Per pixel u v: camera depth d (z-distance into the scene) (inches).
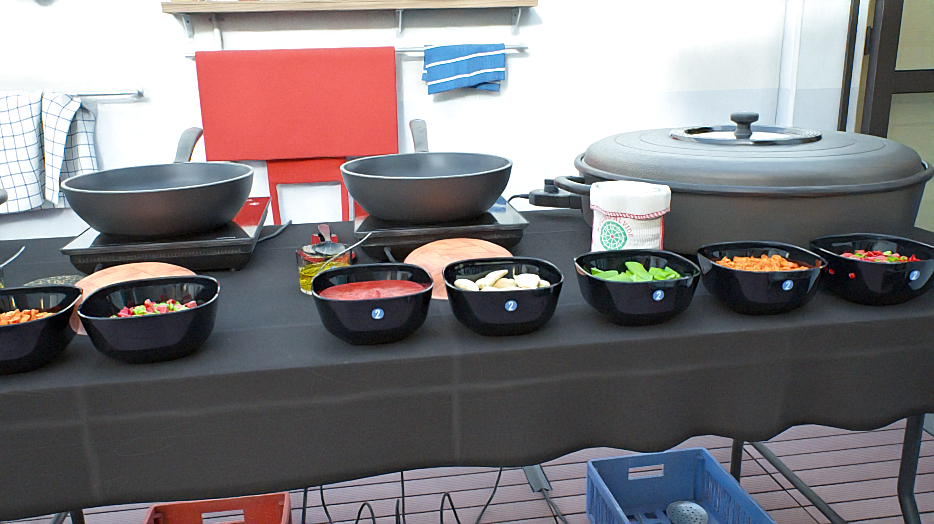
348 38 100.80
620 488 72.13
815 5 104.87
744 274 37.50
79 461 34.16
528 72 105.57
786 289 37.57
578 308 41.07
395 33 101.54
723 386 38.41
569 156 109.62
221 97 97.30
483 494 76.45
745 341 37.68
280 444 35.31
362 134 101.18
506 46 101.53
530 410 36.83
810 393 39.59
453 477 79.59
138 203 45.75
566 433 37.80
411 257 45.73
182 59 98.38
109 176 54.18
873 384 39.47
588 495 71.17
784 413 39.49
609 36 105.98
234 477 35.32
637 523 70.47
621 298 36.60
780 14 108.90
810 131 53.63
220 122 98.08
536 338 37.03
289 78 97.87
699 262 40.72
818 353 38.59
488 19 102.89
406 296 35.03
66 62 96.41
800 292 37.96
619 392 37.50
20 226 100.72
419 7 96.28
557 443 37.75
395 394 35.63
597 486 68.10
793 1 106.90
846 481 77.22
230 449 34.98
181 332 34.11
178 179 56.73
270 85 97.58
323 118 100.01
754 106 111.91
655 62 107.93
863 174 44.67
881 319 38.52
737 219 45.19
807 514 71.99
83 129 97.16
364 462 36.42
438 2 96.47
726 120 111.81
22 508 34.17
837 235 43.77
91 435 33.91
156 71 98.28
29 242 58.66
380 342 36.44
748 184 44.74
